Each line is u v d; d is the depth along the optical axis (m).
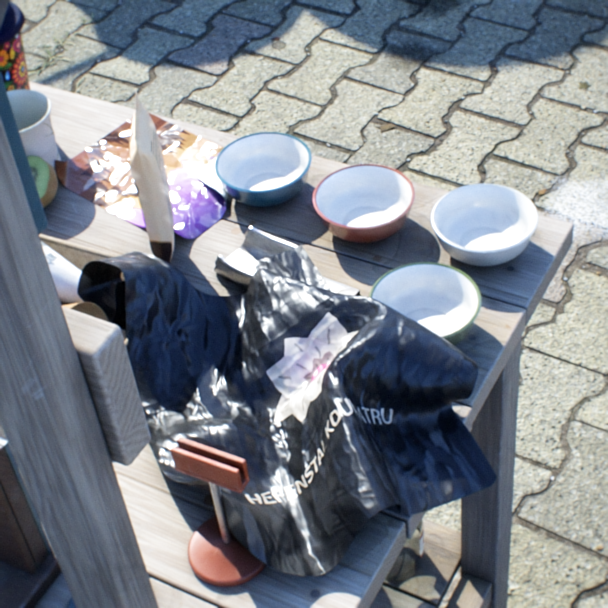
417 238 1.190
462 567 1.556
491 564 1.518
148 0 3.028
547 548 1.785
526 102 2.582
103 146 1.345
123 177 1.301
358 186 1.225
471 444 1.001
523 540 1.799
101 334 0.497
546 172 2.414
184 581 0.931
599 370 2.025
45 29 2.973
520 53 2.714
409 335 0.992
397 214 1.200
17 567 0.930
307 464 0.981
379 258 1.174
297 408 1.019
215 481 0.868
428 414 1.020
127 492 0.998
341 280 1.156
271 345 1.057
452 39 2.782
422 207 1.223
